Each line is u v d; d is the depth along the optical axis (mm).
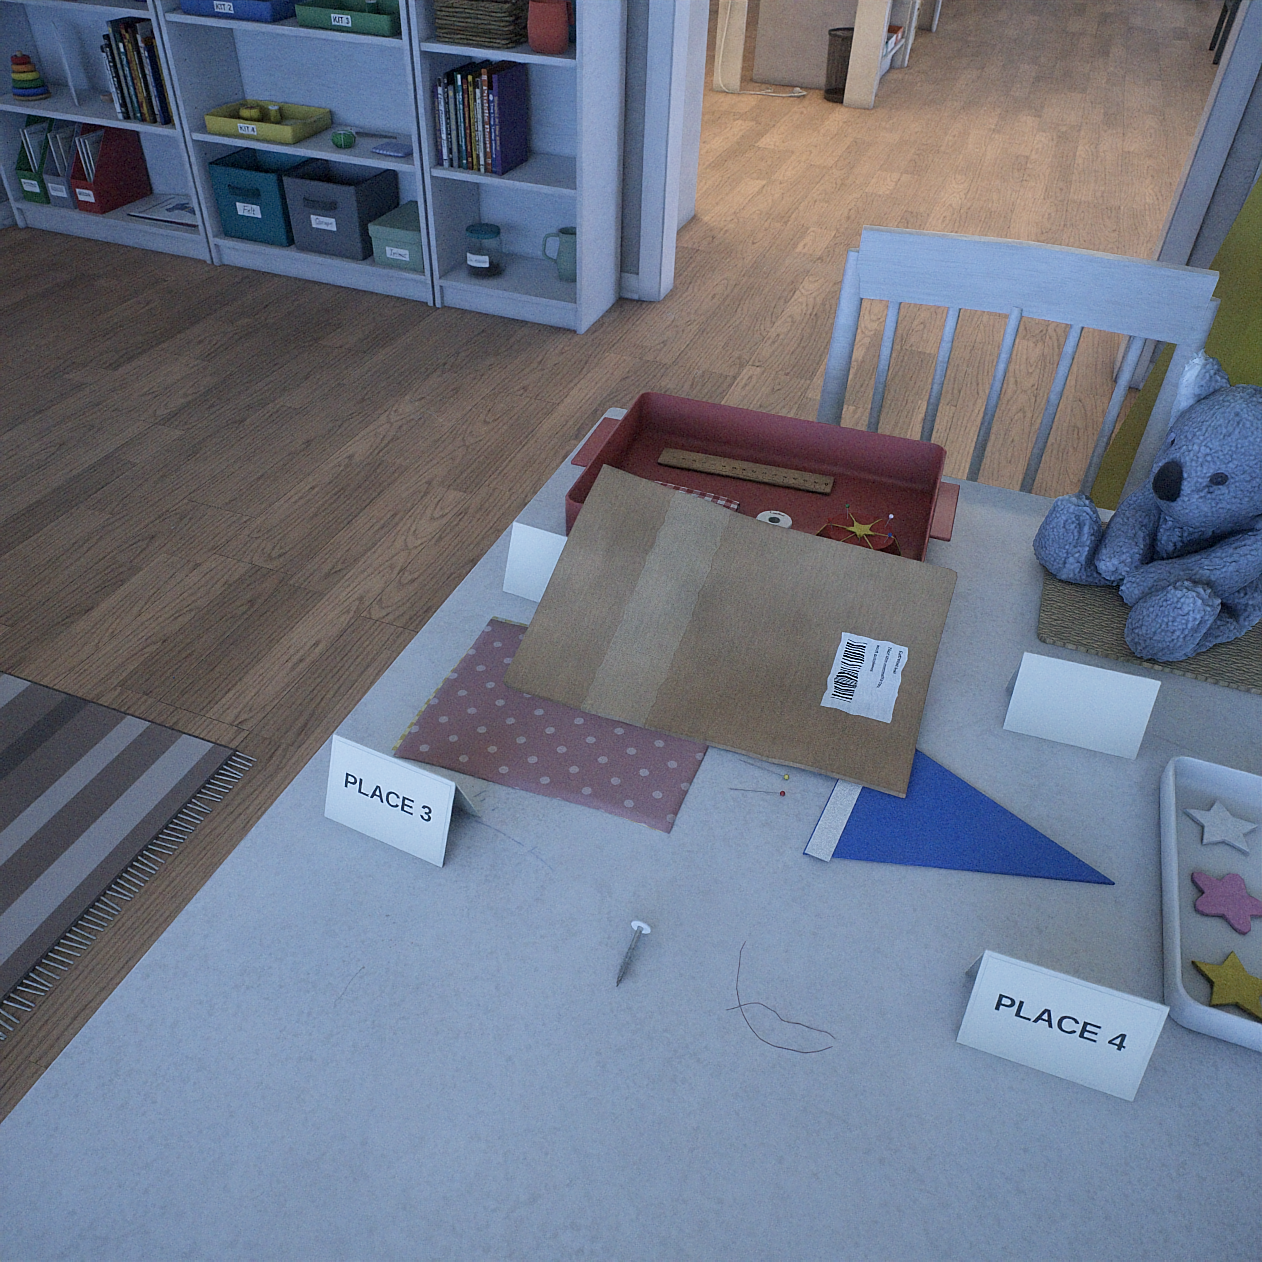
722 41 5176
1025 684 734
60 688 1817
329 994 573
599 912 619
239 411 2602
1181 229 2581
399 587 2065
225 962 586
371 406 2641
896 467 991
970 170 4384
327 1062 543
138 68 3057
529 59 2607
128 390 2672
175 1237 477
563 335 3002
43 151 3422
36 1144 507
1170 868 630
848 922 618
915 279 1176
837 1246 482
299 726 1761
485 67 2713
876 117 5027
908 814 680
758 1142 517
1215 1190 505
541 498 967
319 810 673
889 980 589
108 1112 520
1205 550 807
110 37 3040
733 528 831
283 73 3171
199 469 2386
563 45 2596
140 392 2666
